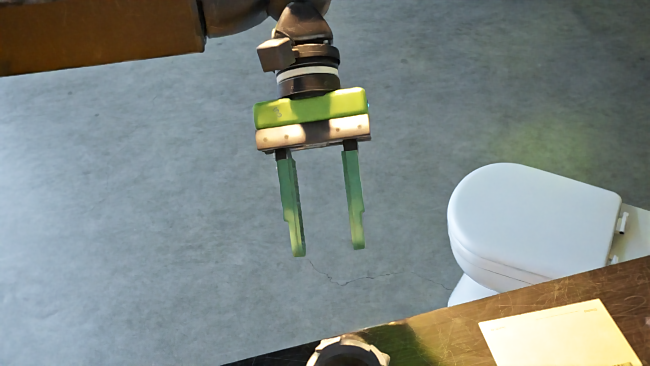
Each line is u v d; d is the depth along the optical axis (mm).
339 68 2866
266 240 2065
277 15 608
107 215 2192
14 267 2026
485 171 1614
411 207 2150
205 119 2608
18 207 2247
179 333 1801
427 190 2212
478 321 699
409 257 1979
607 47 2895
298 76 585
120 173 2365
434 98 2645
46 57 582
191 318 1839
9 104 2768
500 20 3143
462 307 715
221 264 1994
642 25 3037
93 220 2177
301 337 1771
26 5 547
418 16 3217
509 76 2747
